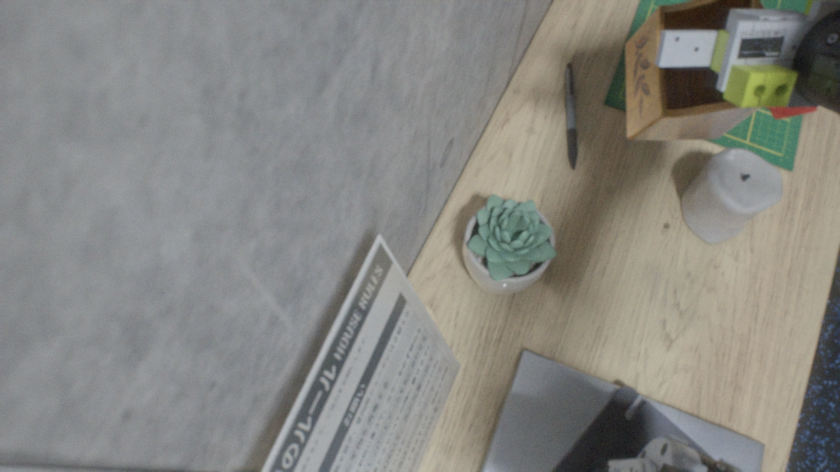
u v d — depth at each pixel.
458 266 0.603
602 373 0.564
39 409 0.145
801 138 0.662
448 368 0.503
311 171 0.246
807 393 1.243
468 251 0.539
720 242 0.614
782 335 0.578
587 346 0.573
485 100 0.591
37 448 0.151
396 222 0.447
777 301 0.591
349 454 0.358
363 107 0.271
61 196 0.122
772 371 0.565
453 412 0.550
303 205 0.254
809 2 0.344
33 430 0.146
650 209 0.628
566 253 0.609
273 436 0.379
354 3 0.214
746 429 0.545
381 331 0.353
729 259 0.607
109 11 0.113
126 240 0.150
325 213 0.286
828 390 1.245
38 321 0.132
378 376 0.367
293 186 0.235
